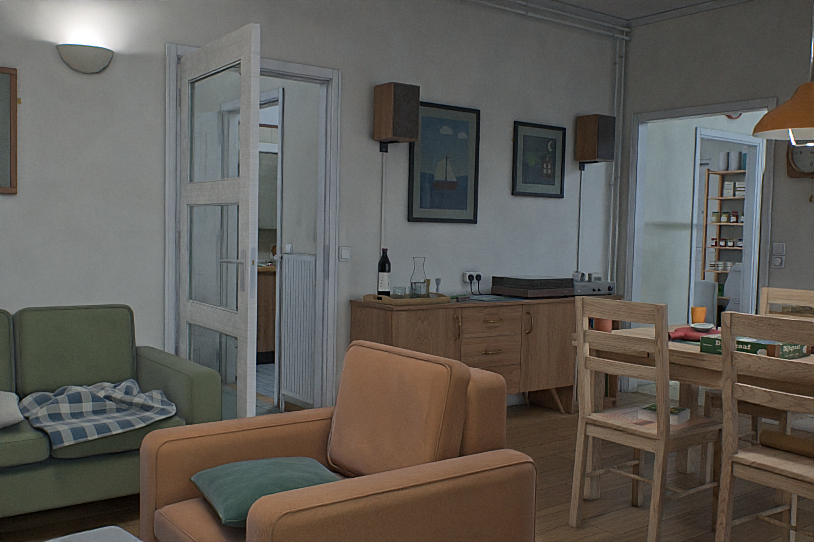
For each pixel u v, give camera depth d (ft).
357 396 8.102
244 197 11.222
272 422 8.304
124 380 12.146
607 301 10.362
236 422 8.167
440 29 16.660
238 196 11.403
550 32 18.560
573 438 15.643
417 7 16.279
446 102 16.869
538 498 12.070
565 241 19.277
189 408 10.885
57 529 10.420
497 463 7.040
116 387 10.976
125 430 10.123
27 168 12.157
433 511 6.532
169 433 7.706
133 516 10.943
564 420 17.126
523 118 18.214
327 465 8.626
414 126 15.505
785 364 8.485
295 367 16.497
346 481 6.350
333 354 15.538
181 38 13.441
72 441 9.744
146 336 13.390
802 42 16.631
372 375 7.986
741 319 8.883
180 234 13.492
